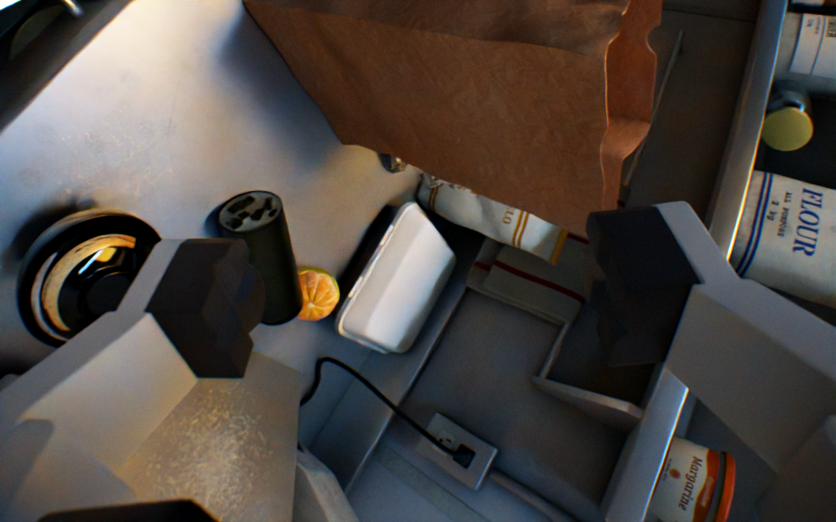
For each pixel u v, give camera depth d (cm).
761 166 81.9
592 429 68.4
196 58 45.0
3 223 34.3
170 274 6.9
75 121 37.3
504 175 44.7
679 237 6.0
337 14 39.6
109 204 41.3
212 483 46.2
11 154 33.8
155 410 6.6
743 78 91.1
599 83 27.7
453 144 45.8
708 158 88.5
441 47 34.2
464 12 34.1
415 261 73.6
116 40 38.4
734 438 61.0
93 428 5.7
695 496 46.1
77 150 37.9
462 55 33.6
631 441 50.5
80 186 38.8
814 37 73.6
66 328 32.9
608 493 53.2
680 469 48.1
